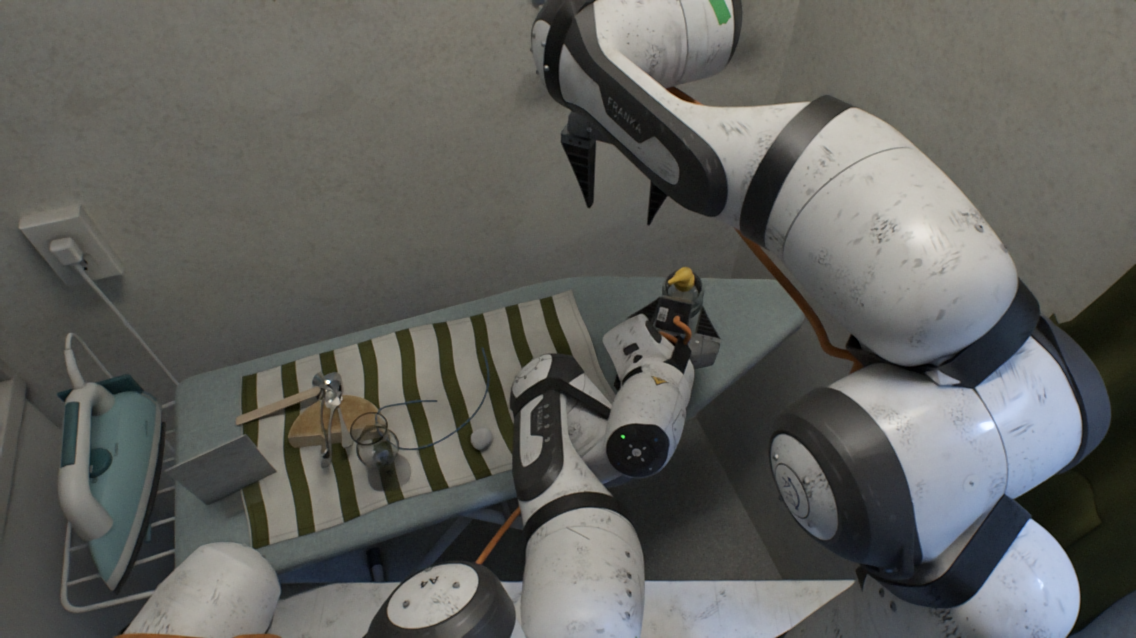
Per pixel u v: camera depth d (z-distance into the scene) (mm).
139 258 1063
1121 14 667
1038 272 829
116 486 974
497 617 504
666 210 1379
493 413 1100
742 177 473
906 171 423
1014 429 416
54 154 907
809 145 451
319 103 977
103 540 936
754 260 1492
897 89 968
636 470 802
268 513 1000
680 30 583
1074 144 745
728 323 1207
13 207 940
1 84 827
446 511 1004
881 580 462
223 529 988
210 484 967
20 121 864
